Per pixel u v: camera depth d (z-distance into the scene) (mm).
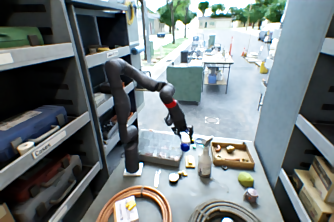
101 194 1076
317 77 798
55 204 851
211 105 4118
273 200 1029
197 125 3305
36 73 910
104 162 1175
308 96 837
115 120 1515
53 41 817
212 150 1344
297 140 934
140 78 916
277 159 1067
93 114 1028
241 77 6203
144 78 911
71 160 999
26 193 774
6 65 558
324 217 758
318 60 772
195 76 3805
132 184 1132
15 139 680
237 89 5088
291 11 1052
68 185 968
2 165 651
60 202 894
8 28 642
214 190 1084
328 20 725
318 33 780
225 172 1210
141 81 913
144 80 909
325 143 683
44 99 970
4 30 628
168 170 1230
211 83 4766
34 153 667
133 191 1051
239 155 1358
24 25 815
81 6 1028
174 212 964
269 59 2013
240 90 5006
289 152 971
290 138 937
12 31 653
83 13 989
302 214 801
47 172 861
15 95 955
